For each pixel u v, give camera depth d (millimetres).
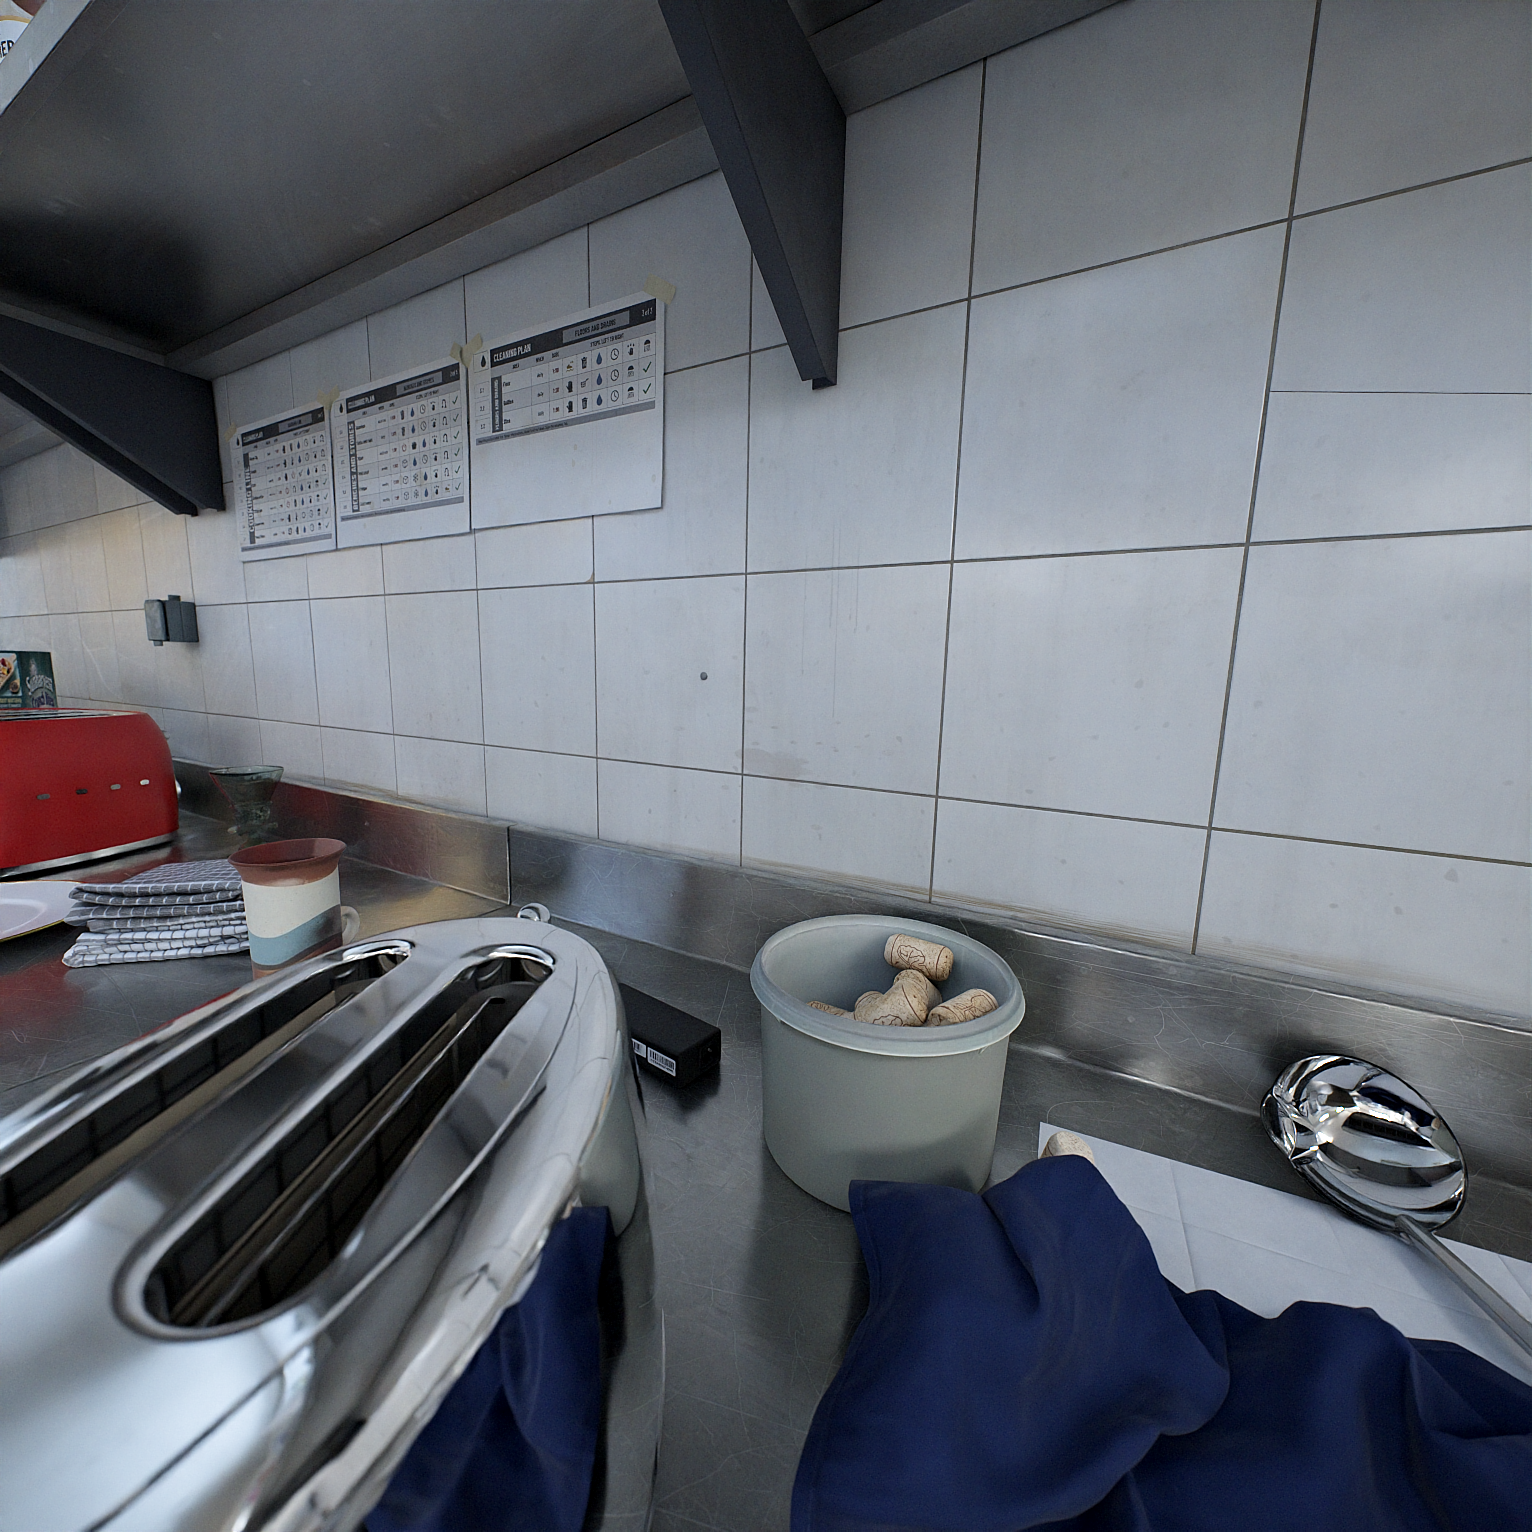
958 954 455
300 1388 112
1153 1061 478
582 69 531
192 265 810
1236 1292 320
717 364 626
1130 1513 216
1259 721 455
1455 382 389
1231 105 423
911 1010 363
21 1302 117
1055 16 451
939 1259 262
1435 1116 380
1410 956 431
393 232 739
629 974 636
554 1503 149
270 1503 101
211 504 1097
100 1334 112
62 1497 93
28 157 639
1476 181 375
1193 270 442
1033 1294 252
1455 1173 365
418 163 636
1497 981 412
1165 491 465
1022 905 549
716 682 671
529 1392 144
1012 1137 424
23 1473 95
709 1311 305
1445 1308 314
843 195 545
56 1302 117
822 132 504
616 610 724
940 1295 248
